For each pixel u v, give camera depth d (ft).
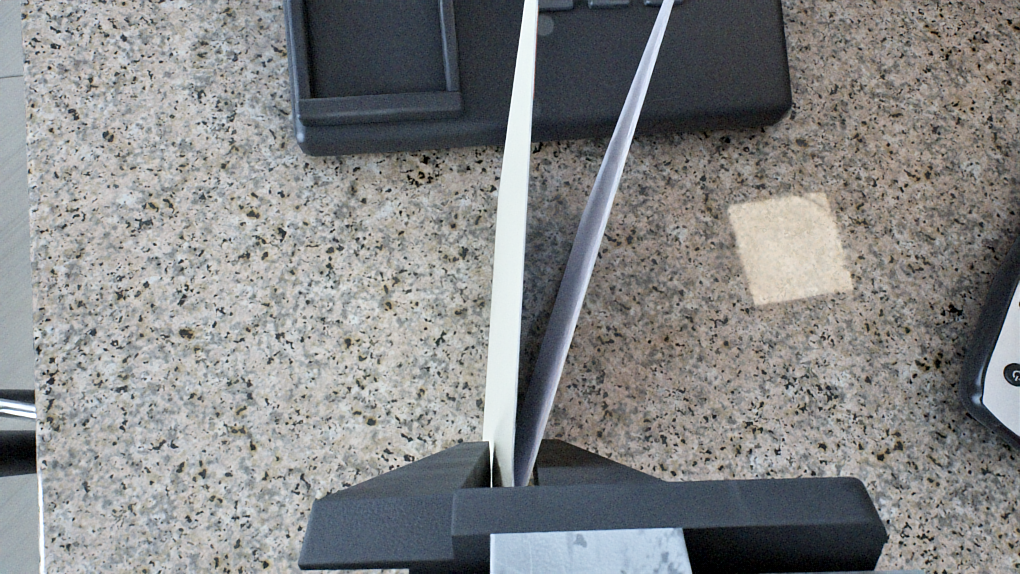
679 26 1.080
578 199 1.104
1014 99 1.210
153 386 0.986
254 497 0.961
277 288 1.032
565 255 1.080
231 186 1.064
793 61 1.195
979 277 1.126
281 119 1.096
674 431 1.028
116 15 1.116
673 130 1.110
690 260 1.094
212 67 1.108
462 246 1.070
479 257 1.068
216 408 0.985
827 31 1.214
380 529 0.324
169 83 1.096
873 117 1.181
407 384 1.014
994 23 1.245
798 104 1.176
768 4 1.097
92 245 1.026
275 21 1.136
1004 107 1.205
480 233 1.078
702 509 0.310
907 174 1.160
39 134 1.060
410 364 1.021
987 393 0.989
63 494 0.944
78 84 1.084
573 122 1.059
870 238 1.127
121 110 1.079
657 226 1.103
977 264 1.131
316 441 0.985
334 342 1.020
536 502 0.314
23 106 4.166
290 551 0.949
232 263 1.036
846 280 1.107
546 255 1.077
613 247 1.089
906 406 1.065
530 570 0.289
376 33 1.034
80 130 1.066
